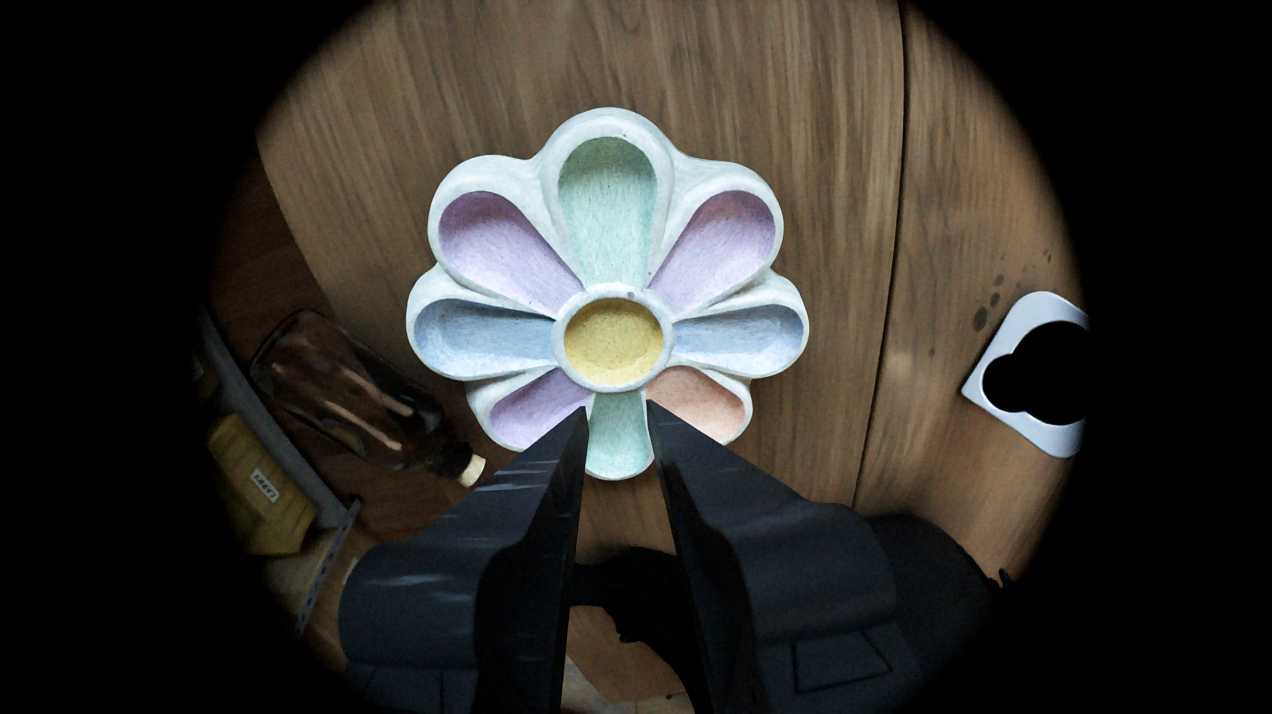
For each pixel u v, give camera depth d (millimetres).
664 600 298
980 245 170
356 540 1205
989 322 193
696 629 80
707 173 137
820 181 149
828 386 203
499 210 134
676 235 137
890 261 170
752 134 139
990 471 265
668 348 158
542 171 127
